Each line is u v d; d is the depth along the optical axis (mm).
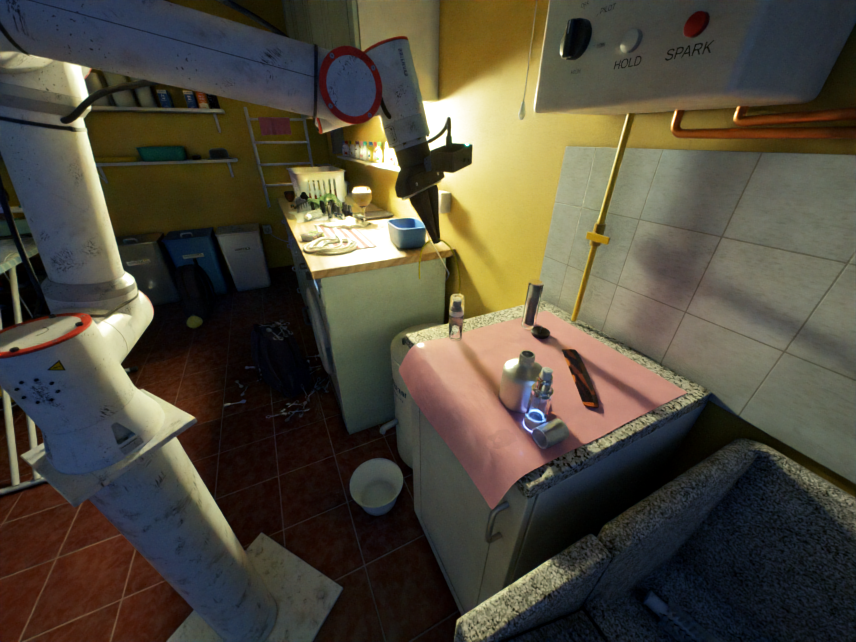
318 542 1207
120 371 514
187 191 2905
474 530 702
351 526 1256
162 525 602
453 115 1193
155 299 2891
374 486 1395
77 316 483
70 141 446
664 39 395
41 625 1006
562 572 393
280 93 390
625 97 450
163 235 2908
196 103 2541
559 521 585
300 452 1552
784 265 494
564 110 547
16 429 1685
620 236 716
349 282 1250
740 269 542
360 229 1685
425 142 565
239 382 1997
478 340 783
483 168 1105
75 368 446
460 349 750
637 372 674
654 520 449
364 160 2052
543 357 721
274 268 3528
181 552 653
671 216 617
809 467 526
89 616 1025
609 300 776
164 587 1089
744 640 602
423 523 1125
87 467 488
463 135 1165
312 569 1121
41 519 1286
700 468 515
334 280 1220
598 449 511
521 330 821
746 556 597
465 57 1060
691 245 598
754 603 603
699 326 616
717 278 573
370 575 1115
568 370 681
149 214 2867
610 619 477
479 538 686
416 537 1220
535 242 963
